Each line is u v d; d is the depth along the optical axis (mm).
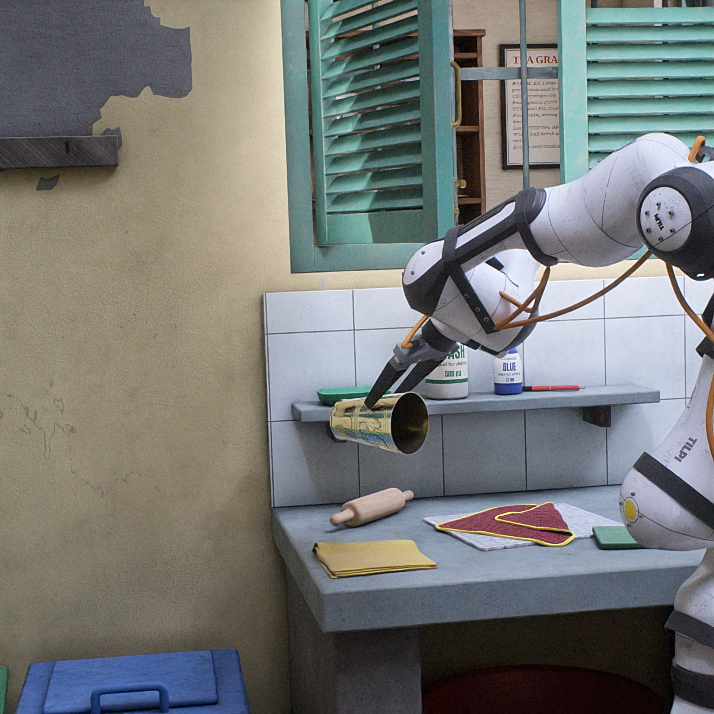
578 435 2512
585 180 1647
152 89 2352
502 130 5595
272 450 2420
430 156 2049
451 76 2527
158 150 2362
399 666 1923
